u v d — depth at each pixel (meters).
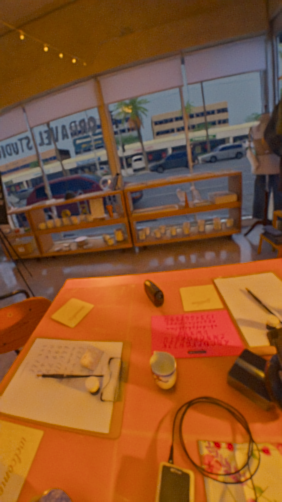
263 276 0.661
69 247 3.116
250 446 0.271
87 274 2.491
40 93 2.639
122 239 2.968
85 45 2.406
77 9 2.252
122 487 0.260
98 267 2.613
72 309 0.740
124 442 0.319
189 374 0.417
